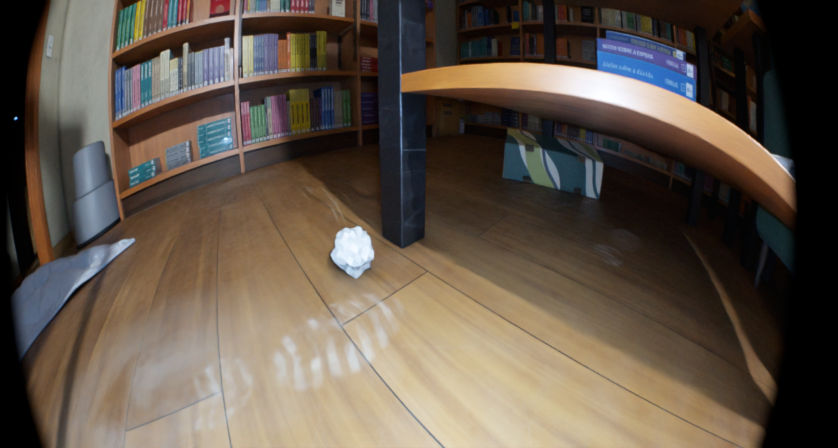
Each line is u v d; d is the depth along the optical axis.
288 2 1.104
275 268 0.354
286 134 1.343
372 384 0.197
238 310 0.264
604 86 0.135
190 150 0.986
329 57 1.633
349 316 0.271
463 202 0.608
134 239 0.422
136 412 0.098
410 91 0.317
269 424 0.152
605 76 0.132
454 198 0.636
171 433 0.107
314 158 1.340
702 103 0.310
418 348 0.232
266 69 1.144
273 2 1.039
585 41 1.566
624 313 0.224
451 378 0.200
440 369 0.209
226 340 0.218
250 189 0.817
